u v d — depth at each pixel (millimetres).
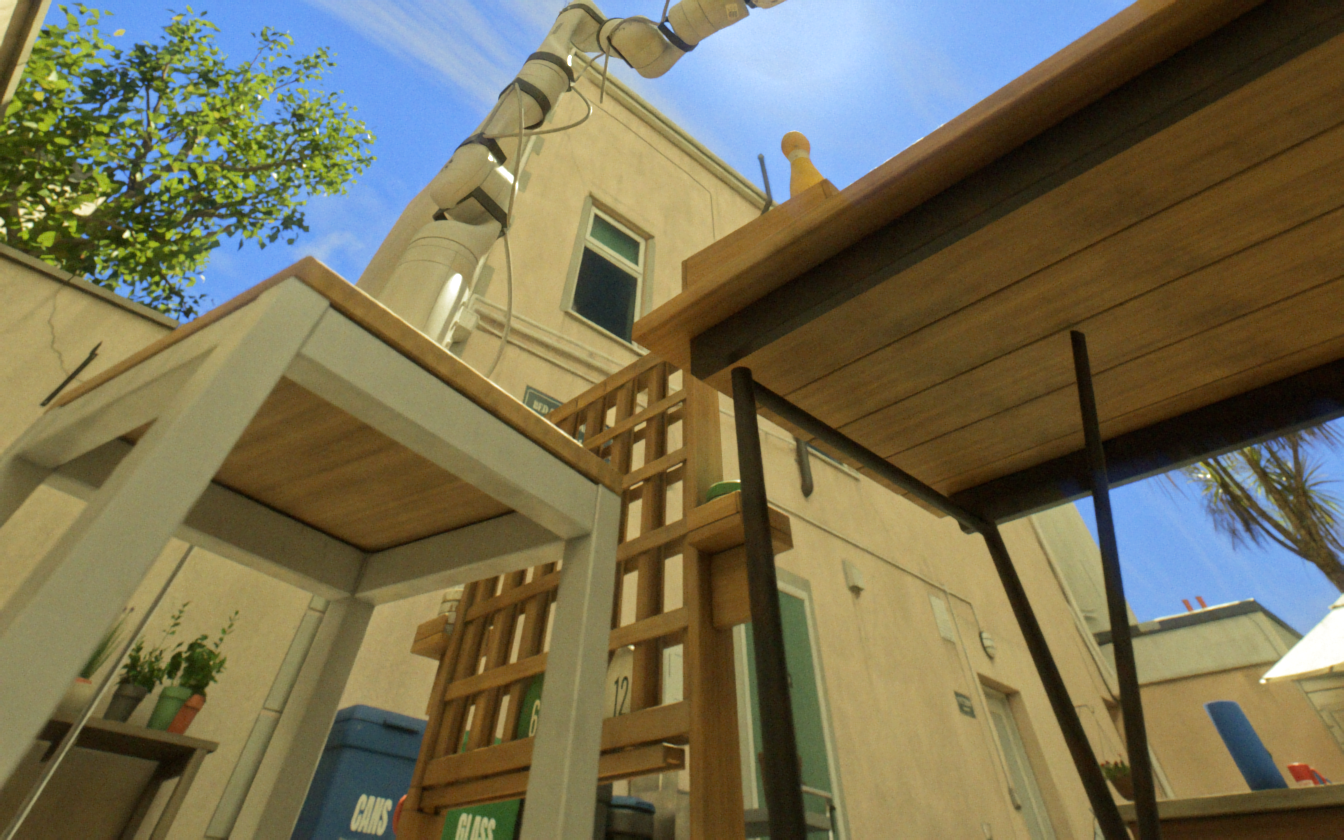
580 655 337
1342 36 390
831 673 4163
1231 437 592
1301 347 565
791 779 316
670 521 4066
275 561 442
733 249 634
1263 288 523
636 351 4931
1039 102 426
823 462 5766
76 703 1762
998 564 646
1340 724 5561
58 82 3893
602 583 376
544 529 418
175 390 314
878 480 733
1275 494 6774
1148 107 389
